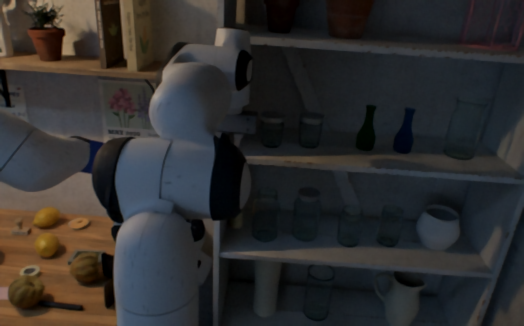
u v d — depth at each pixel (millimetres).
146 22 1292
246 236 1434
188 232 527
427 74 1400
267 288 1524
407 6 1316
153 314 513
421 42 1188
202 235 808
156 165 537
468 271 1333
